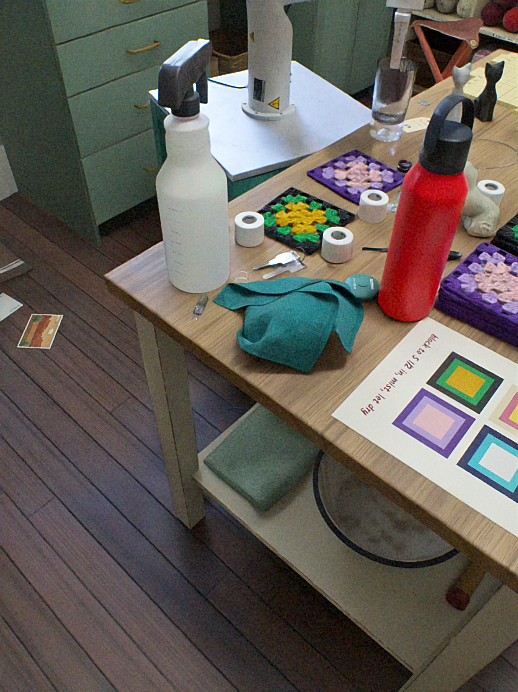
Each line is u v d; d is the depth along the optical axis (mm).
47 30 1531
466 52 2247
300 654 1164
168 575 1273
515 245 832
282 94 1250
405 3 799
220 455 1208
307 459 1197
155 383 970
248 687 1121
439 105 568
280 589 1255
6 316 1829
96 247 2079
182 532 1343
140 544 1321
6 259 2011
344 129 1245
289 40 1177
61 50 1570
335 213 907
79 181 1894
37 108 1818
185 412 1044
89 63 1654
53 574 1269
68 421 1555
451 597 1007
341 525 1125
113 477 1440
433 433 630
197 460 1184
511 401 662
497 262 778
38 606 1221
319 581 1053
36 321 1815
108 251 2063
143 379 1659
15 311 1846
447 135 581
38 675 1128
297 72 1457
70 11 1530
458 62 2321
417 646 976
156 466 1463
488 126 1138
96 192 1920
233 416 1573
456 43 2876
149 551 1310
